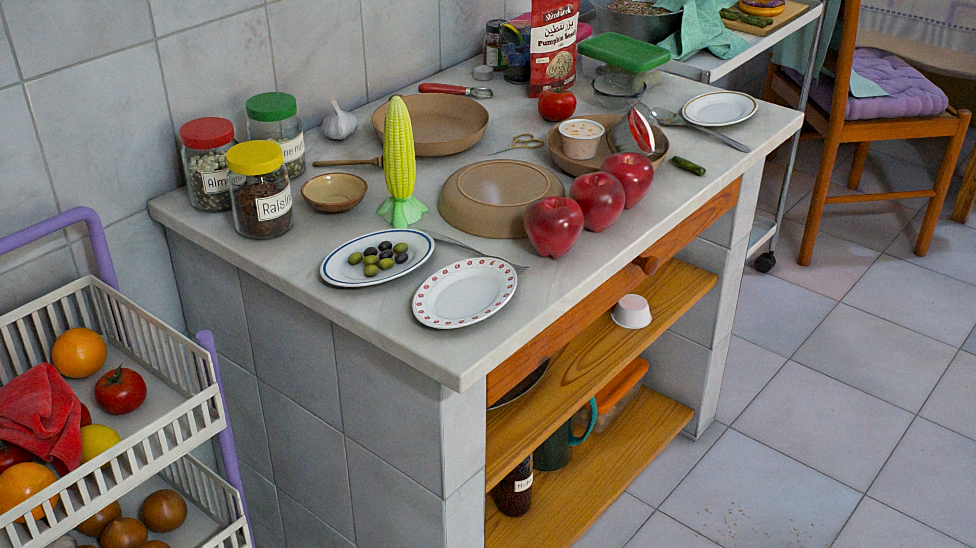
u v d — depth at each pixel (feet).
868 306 8.322
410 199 4.571
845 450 6.856
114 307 4.462
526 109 5.629
